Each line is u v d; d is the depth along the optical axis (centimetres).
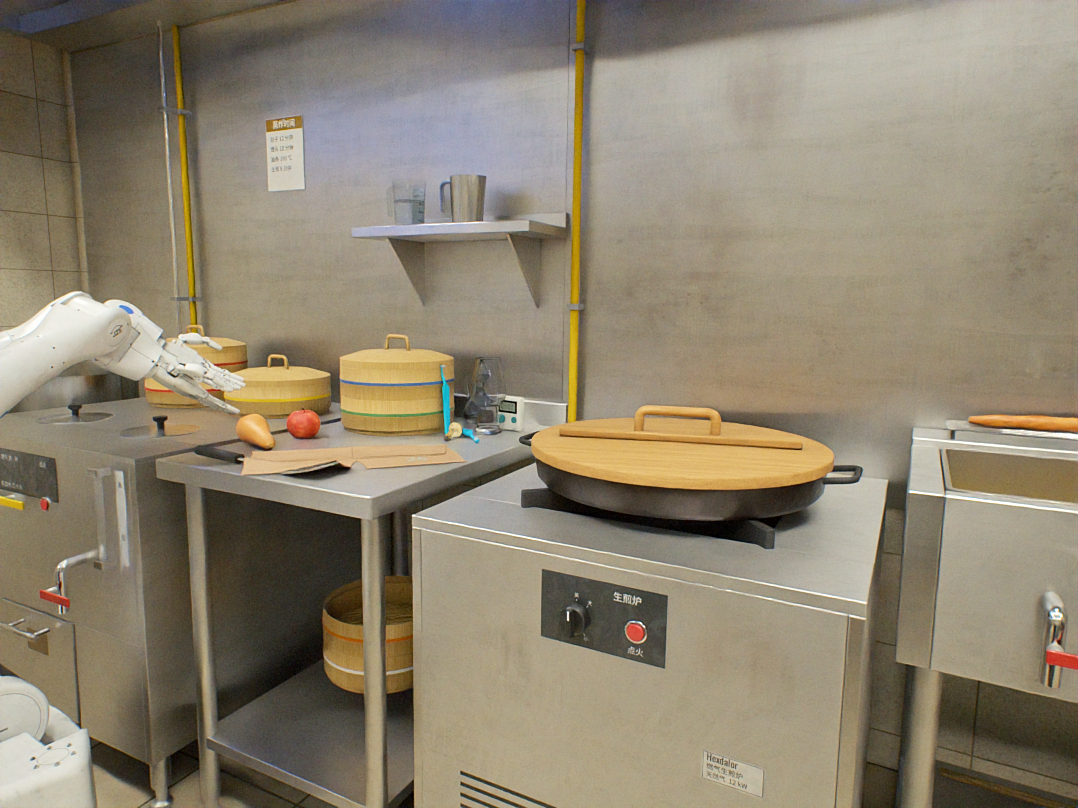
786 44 149.5
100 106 257.1
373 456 144.8
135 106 248.3
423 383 168.3
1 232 251.2
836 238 149.3
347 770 141.5
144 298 258.7
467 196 173.7
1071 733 140.7
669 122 162.7
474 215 175.1
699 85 158.7
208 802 153.8
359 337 213.5
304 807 159.7
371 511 117.3
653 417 172.8
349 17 201.3
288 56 213.4
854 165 146.2
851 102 145.1
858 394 150.8
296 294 223.5
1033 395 136.7
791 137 151.1
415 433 169.5
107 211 262.5
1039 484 126.0
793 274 154.1
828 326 152.0
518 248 171.3
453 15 185.6
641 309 171.0
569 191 176.2
